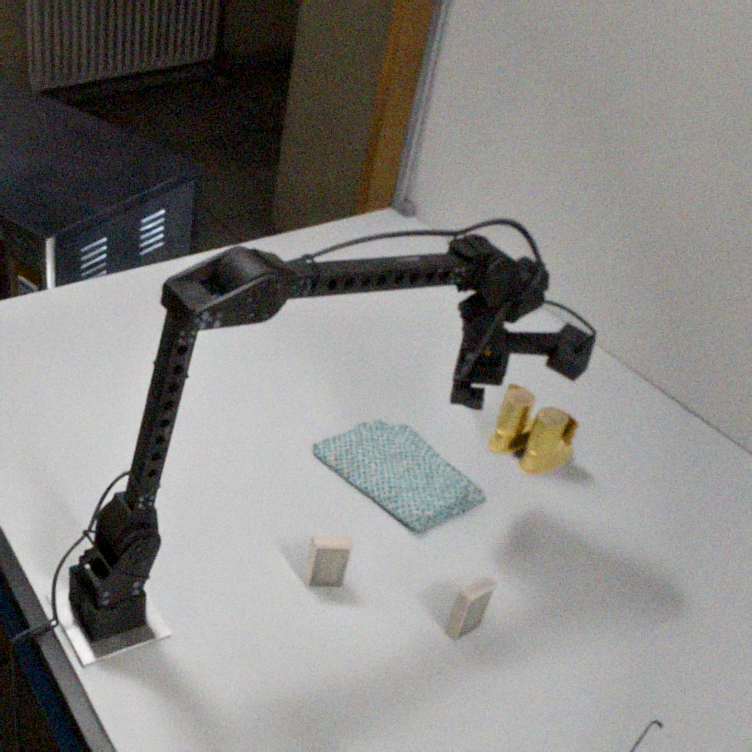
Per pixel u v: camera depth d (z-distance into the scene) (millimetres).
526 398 1791
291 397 1958
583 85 1945
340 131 3315
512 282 1413
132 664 1490
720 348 1815
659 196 1853
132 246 2682
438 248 2368
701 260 1807
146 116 4799
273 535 1682
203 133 4644
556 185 2064
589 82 1931
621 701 1426
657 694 1434
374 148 3161
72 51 4650
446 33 2238
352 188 3332
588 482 1763
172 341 1260
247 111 4820
